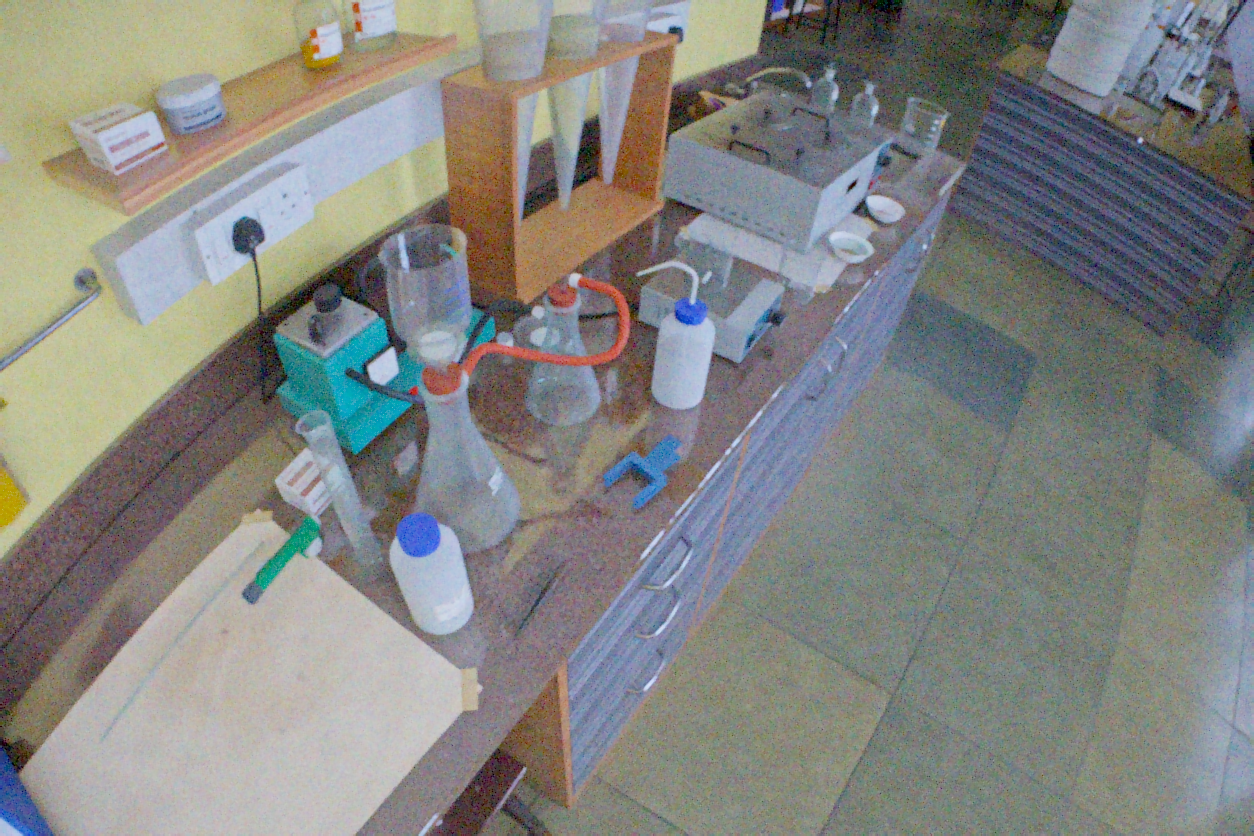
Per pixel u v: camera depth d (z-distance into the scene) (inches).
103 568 32.46
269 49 26.15
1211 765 71.65
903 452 89.99
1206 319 127.04
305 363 33.42
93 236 24.40
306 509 35.08
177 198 26.45
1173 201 95.53
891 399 94.77
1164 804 68.77
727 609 76.05
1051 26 132.99
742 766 67.83
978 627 78.05
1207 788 70.05
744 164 46.81
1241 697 77.04
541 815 63.70
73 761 27.10
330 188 33.11
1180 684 77.06
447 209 45.65
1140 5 86.57
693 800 65.77
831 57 175.61
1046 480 90.98
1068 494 90.27
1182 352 116.32
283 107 22.91
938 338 103.35
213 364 35.66
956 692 73.75
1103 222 107.99
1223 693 77.06
